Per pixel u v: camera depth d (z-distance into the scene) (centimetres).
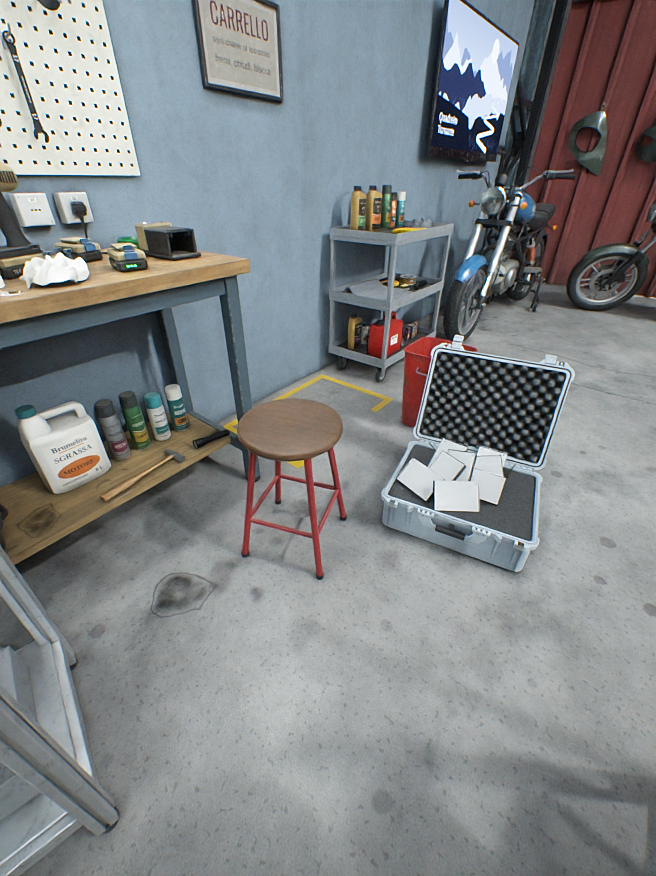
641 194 402.7
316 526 119.2
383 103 225.4
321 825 79.4
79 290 88.5
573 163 425.1
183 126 145.1
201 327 181.7
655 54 357.8
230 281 123.1
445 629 114.1
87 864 74.7
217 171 161.5
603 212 425.3
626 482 170.0
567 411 221.8
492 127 325.8
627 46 365.8
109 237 138.7
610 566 133.0
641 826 79.5
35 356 133.6
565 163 429.2
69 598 121.8
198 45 139.1
